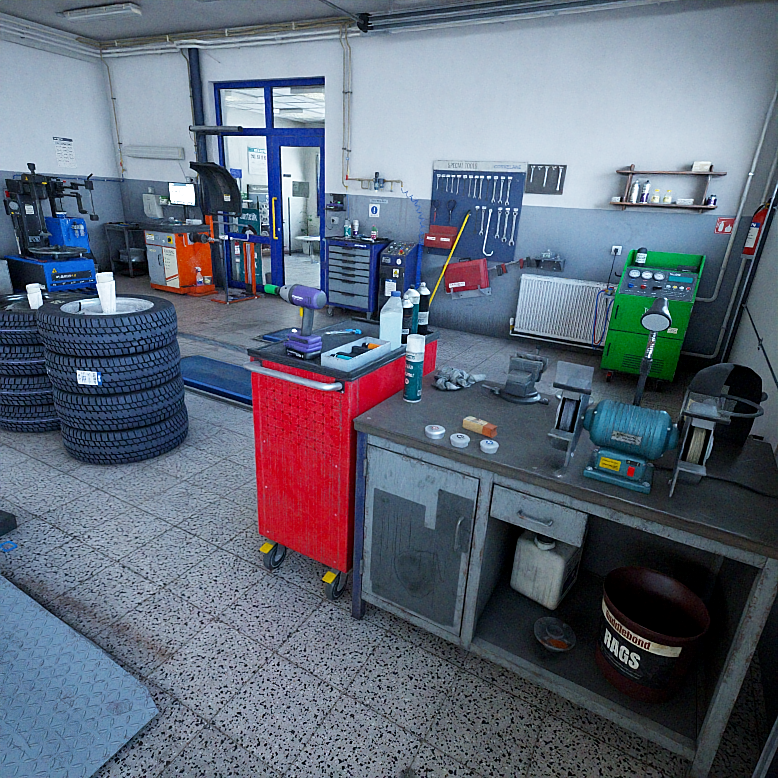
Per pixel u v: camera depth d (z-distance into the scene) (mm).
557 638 1739
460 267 5965
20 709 1597
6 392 3198
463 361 5230
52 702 1624
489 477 1544
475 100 5534
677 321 4359
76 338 2705
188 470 3004
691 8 4486
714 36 4464
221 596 2112
